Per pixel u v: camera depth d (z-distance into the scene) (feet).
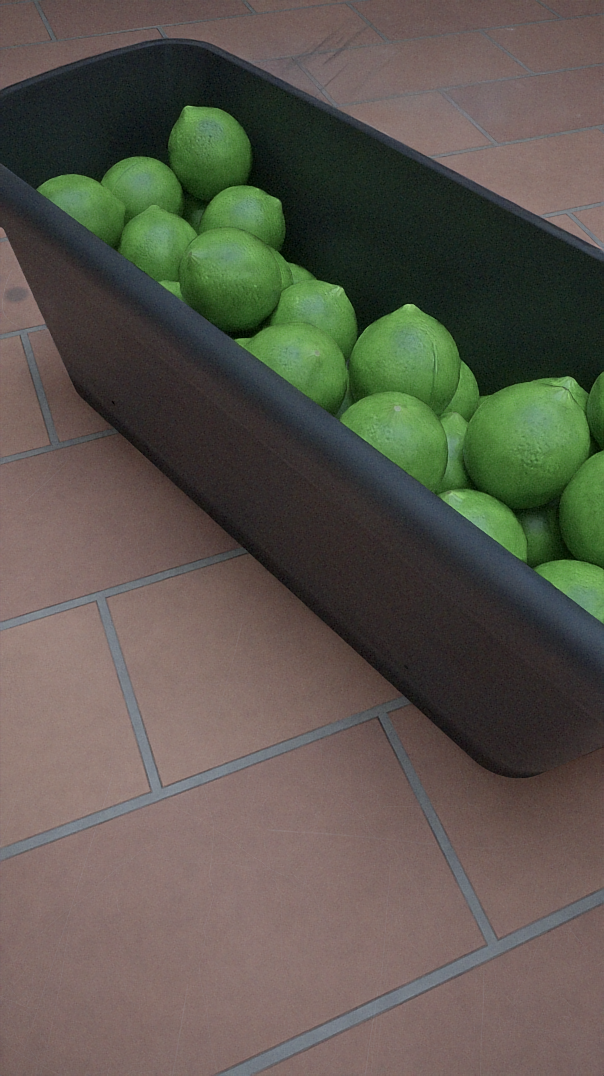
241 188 1.646
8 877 1.306
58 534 1.723
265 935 1.268
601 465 1.075
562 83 3.098
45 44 3.155
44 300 1.677
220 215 1.630
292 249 1.822
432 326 1.214
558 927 1.288
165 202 1.654
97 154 1.749
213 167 1.643
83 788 1.398
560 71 3.162
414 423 1.097
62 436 1.893
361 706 1.509
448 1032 1.195
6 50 3.113
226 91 1.704
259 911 1.289
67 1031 1.179
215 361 1.115
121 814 1.374
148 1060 1.161
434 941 1.270
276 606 1.633
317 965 1.244
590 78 3.135
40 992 1.208
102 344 1.564
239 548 1.717
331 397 1.207
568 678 0.894
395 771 1.436
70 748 1.440
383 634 1.385
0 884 1.299
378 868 1.335
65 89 1.618
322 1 3.500
